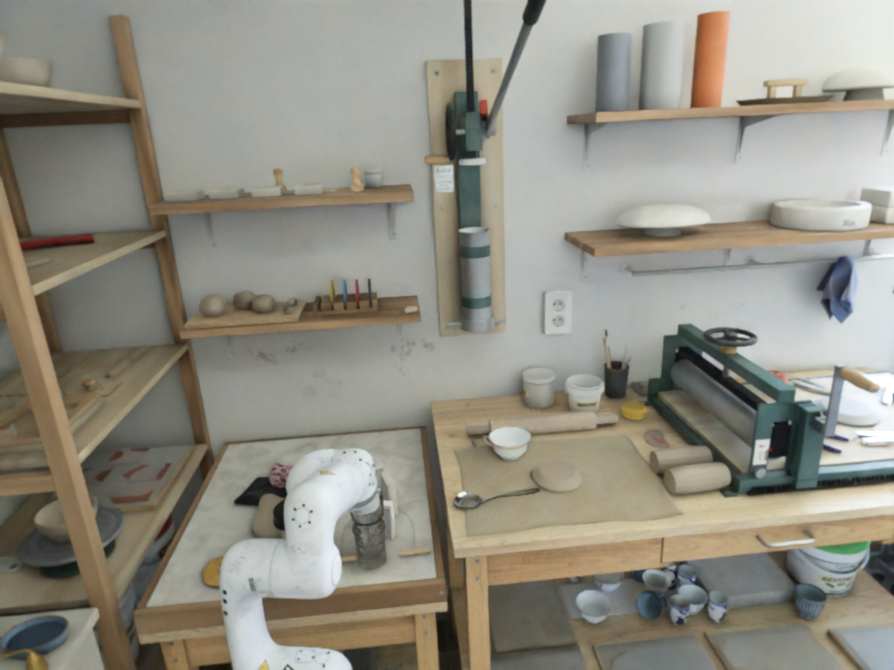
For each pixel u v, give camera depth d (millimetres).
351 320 1561
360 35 1532
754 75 1657
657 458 1394
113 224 1620
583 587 1979
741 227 1687
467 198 1642
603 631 1806
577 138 1665
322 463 983
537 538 1215
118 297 1682
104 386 1393
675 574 1938
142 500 1476
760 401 1362
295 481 965
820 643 1700
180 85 1529
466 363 1846
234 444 1816
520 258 1757
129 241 1410
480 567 1247
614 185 1716
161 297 1693
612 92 1475
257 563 838
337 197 1421
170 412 1804
